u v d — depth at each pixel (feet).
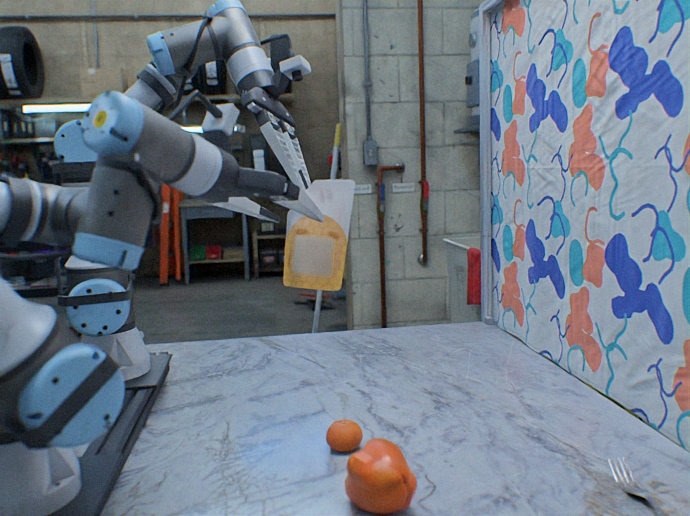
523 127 4.241
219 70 19.855
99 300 2.989
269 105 2.966
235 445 2.908
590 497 2.342
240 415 3.269
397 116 8.997
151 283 21.437
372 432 2.997
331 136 22.724
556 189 3.811
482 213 4.882
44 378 1.687
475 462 2.655
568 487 2.420
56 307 17.950
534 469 2.574
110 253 1.862
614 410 3.150
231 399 3.506
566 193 3.681
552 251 3.908
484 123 4.769
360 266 9.225
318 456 2.765
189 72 3.079
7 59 18.735
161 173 2.007
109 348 3.417
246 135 22.307
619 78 3.066
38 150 20.057
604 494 2.359
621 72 3.047
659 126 2.786
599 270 3.348
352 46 8.786
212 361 4.236
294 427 3.090
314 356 4.265
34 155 19.711
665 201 2.766
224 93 20.603
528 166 4.175
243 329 14.624
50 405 1.701
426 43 8.912
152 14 21.329
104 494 2.407
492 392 3.466
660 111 2.773
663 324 2.820
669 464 2.570
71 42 21.098
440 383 3.642
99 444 2.664
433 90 9.017
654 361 2.910
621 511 2.239
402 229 9.235
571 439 2.840
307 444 2.891
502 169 4.628
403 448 2.814
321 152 22.753
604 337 3.343
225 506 2.375
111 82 20.082
